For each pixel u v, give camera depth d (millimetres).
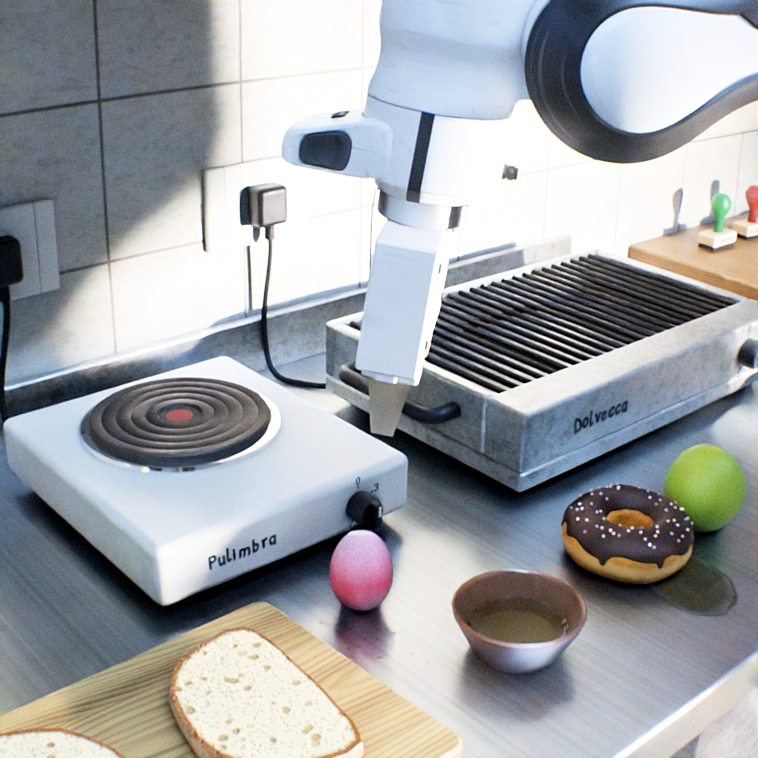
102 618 792
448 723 699
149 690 692
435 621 799
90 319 1050
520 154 1360
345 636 781
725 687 742
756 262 1505
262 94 1093
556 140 1394
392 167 651
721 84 547
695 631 787
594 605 817
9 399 1006
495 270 1379
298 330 1205
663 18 530
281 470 869
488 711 710
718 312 1136
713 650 766
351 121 658
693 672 744
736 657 758
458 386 966
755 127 1685
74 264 1020
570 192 1444
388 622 797
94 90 976
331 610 809
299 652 732
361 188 1214
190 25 1016
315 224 1189
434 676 742
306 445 908
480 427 957
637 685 732
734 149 1667
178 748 644
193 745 637
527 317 1116
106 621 789
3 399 995
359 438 920
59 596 814
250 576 846
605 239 1523
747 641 774
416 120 636
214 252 1108
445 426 992
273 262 1170
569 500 957
